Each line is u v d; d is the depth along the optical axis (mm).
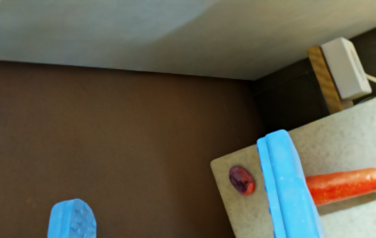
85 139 845
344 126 576
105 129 903
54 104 810
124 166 910
